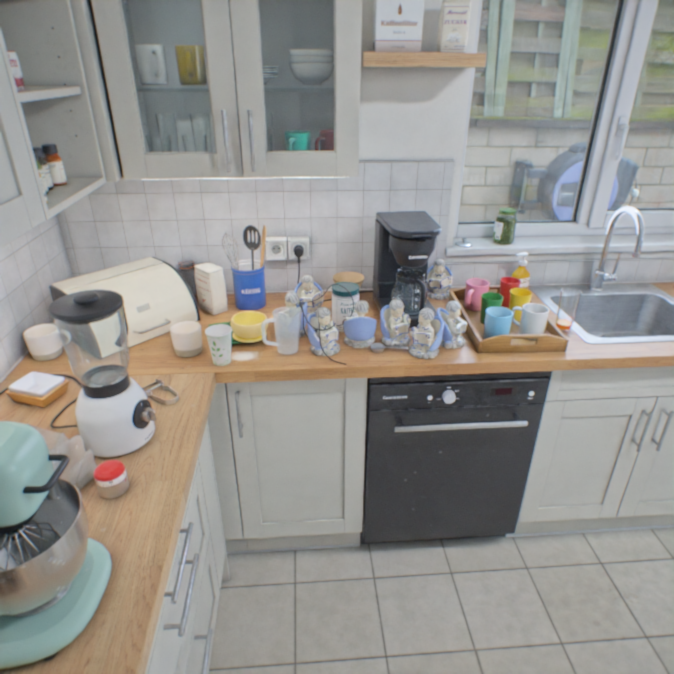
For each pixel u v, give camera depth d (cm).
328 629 180.6
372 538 199.4
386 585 195.9
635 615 185.6
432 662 170.7
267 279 208.7
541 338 165.6
